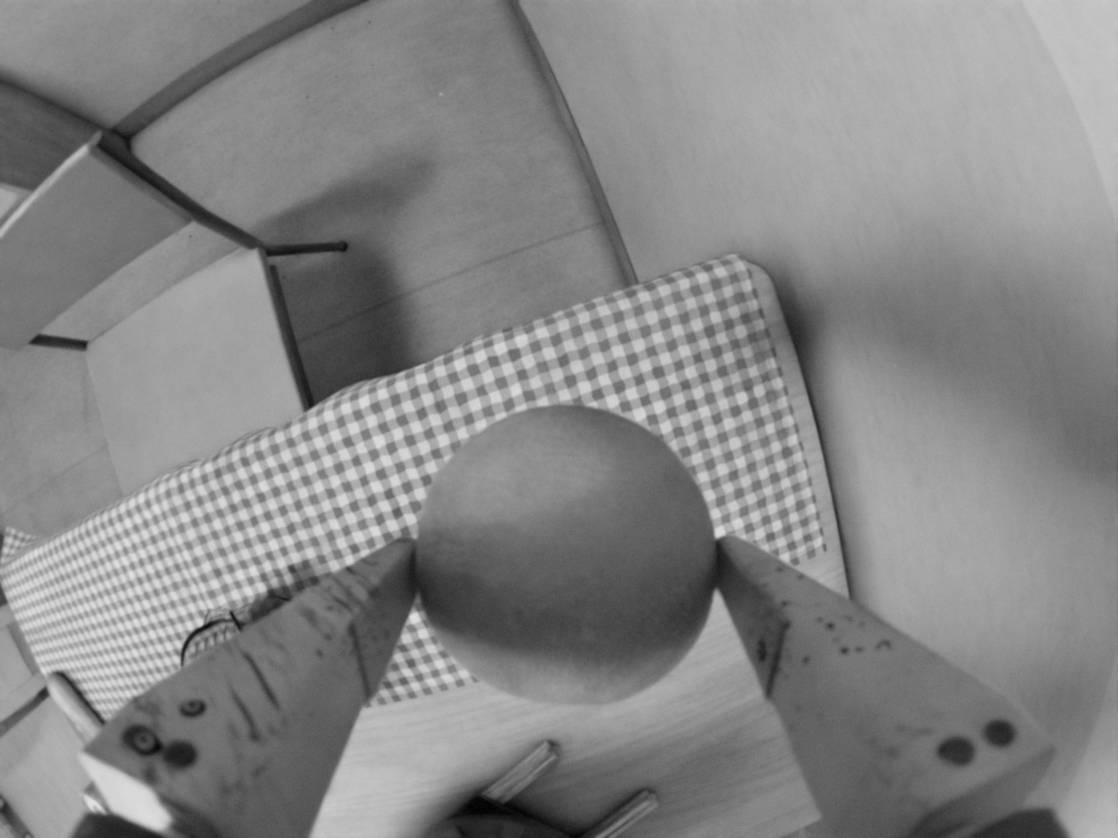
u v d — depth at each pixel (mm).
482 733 498
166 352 716
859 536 485
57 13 454
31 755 1294
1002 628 267
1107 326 143
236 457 450
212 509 456
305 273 1139
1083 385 169
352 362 1170
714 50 394
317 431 450
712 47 395
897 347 334
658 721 506
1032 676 230
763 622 83
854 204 319
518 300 1172
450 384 451
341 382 1175
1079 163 126
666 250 810
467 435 459
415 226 1141
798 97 320
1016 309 205
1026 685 236
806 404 471
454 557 93
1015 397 225
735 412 468
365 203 1127
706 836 538
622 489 94
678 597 92
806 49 280
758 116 387
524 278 1167
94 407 1141
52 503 1164
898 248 292
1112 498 157
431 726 495
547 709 497
